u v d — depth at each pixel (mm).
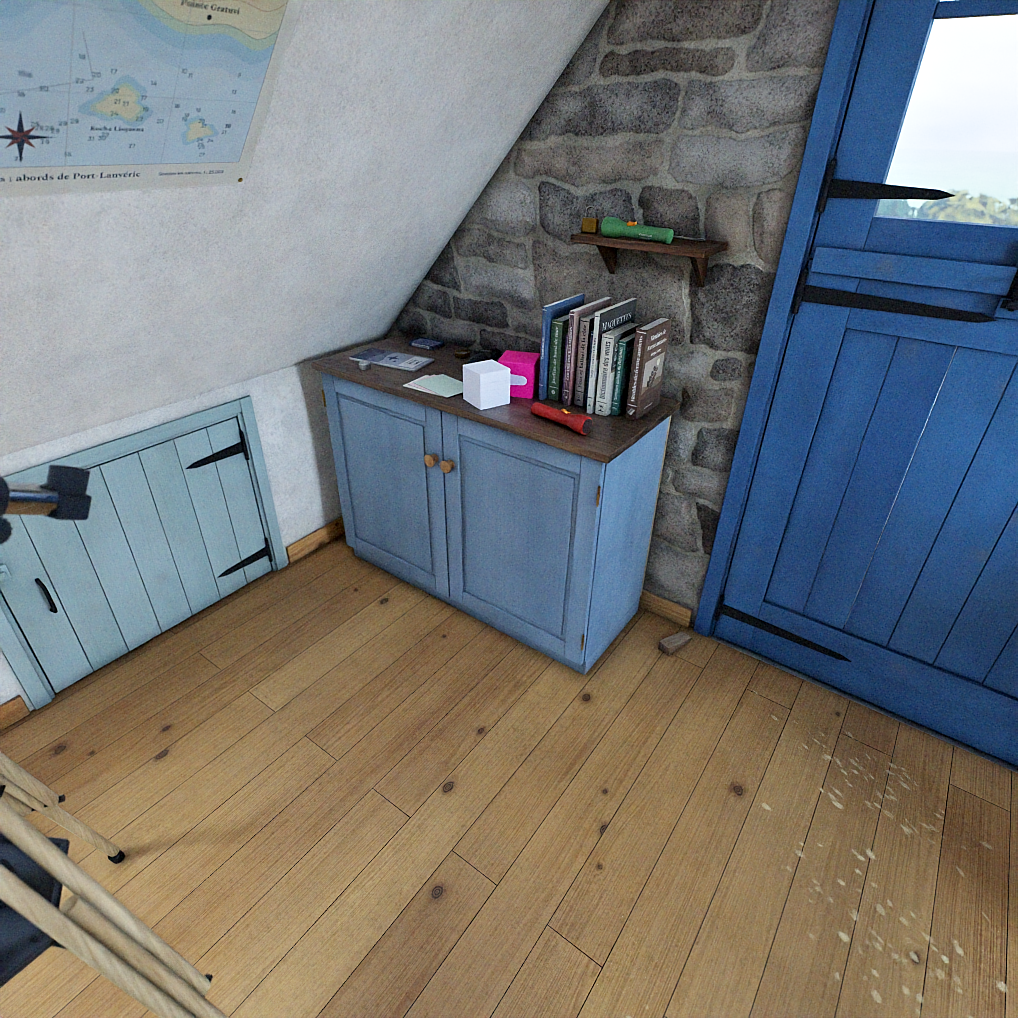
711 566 1815
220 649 1857
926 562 1480
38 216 943
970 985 1153
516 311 1862
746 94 1293
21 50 736
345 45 1026
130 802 1436
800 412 1497
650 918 1243
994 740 1552
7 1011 1097
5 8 691
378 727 1626
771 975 1162
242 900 1259
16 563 1512
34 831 653
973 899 1283
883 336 1338
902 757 1573
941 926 1239
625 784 1496
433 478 1776
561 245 1685
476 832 1388
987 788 1502
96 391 1429
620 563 1730
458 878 1303
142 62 839
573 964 1172
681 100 1368
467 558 1843
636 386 1489
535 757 1556
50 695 1681
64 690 1715
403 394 1679
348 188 1363
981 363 1256
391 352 1934
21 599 1547
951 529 1417
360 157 1297
